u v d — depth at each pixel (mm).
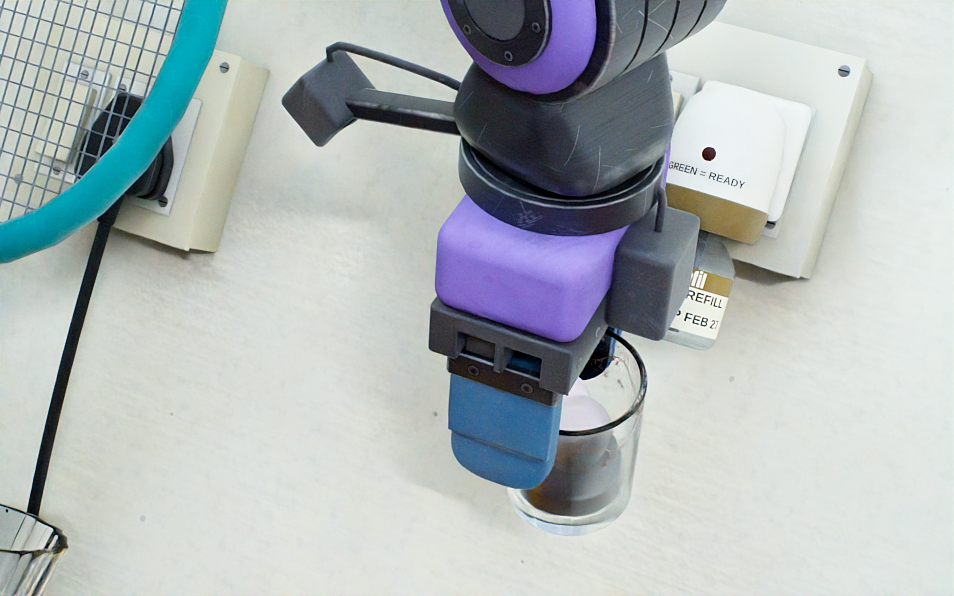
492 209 620
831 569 799
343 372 885
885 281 798
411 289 875
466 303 628
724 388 820
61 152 896
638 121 613
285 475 893
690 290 745
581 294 610
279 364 897
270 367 899
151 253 926
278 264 901
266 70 905
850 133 796
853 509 797
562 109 590
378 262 882
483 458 681
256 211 906
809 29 816
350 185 890
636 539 830
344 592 878
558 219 611
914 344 793
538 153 597
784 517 807
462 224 618
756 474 813
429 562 864
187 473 911
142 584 916
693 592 820
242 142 904
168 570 912
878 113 804
